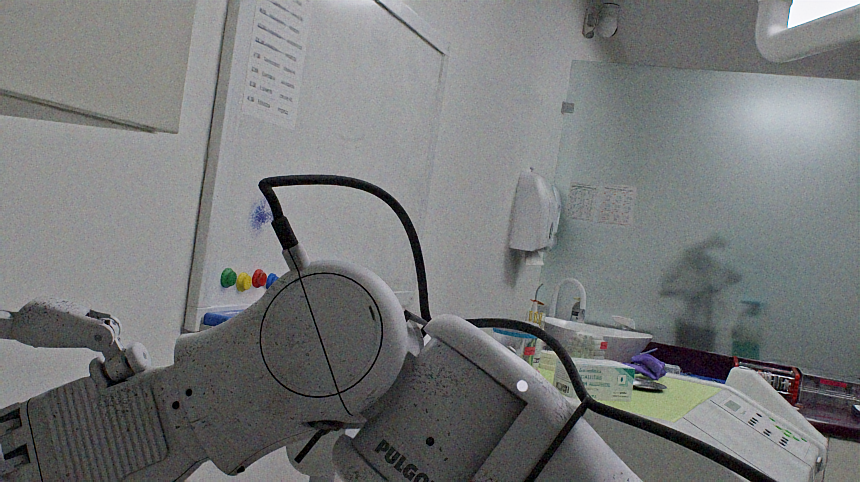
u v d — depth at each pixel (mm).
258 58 1240
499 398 392
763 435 1380
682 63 4769
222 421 401
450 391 394
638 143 3473
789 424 1535
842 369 3214
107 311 1024
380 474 388
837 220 3232
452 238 2340
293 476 1589
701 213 3388
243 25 1177
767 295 3303
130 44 527
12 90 446
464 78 2233
